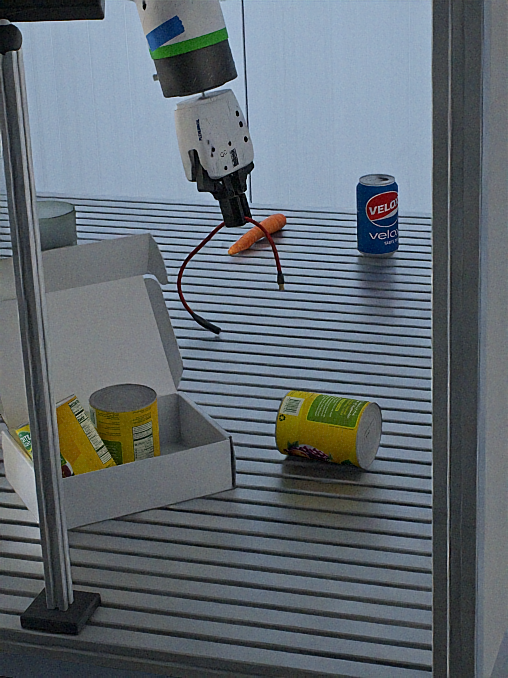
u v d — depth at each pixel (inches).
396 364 86.04
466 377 53.77
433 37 50.03
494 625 59.28
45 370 60.16
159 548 68.86
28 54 163.74
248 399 82.55
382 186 99.56
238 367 86.39
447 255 52.44
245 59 157.26
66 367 76.09
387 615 63.29
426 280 97.40
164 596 65.26
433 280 52.89
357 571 66.45
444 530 56.07
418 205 156.89
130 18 159.02
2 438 74.34
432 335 53.61
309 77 155.61
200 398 82.90
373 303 94.25
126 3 158.59
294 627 62.83
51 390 60.81
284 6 153.86
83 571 67.35
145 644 62.10
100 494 70.77
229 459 72.93
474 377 53.69
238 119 86.26
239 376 85.29
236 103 86.30
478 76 50.05
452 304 53.38
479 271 52.33
